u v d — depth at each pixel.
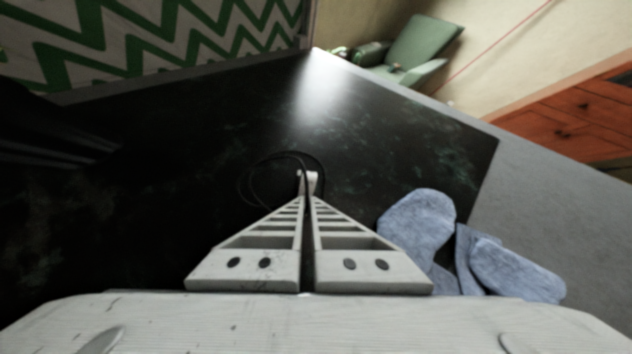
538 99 0.996
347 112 0.304
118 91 0.262
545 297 0.134
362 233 0.061
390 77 1.286
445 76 1.414
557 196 0.246
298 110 0.289
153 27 0.255
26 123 0.124
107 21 0.222
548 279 0.142
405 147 0.266
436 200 0.202
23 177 0.165
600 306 0.163
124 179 0.177
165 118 0.238
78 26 0.211
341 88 0.354
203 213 0.166
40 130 0.132
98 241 0.142
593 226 0.221
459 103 1.501
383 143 0.265
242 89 0.305
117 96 0.252
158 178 0.182
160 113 0.242
